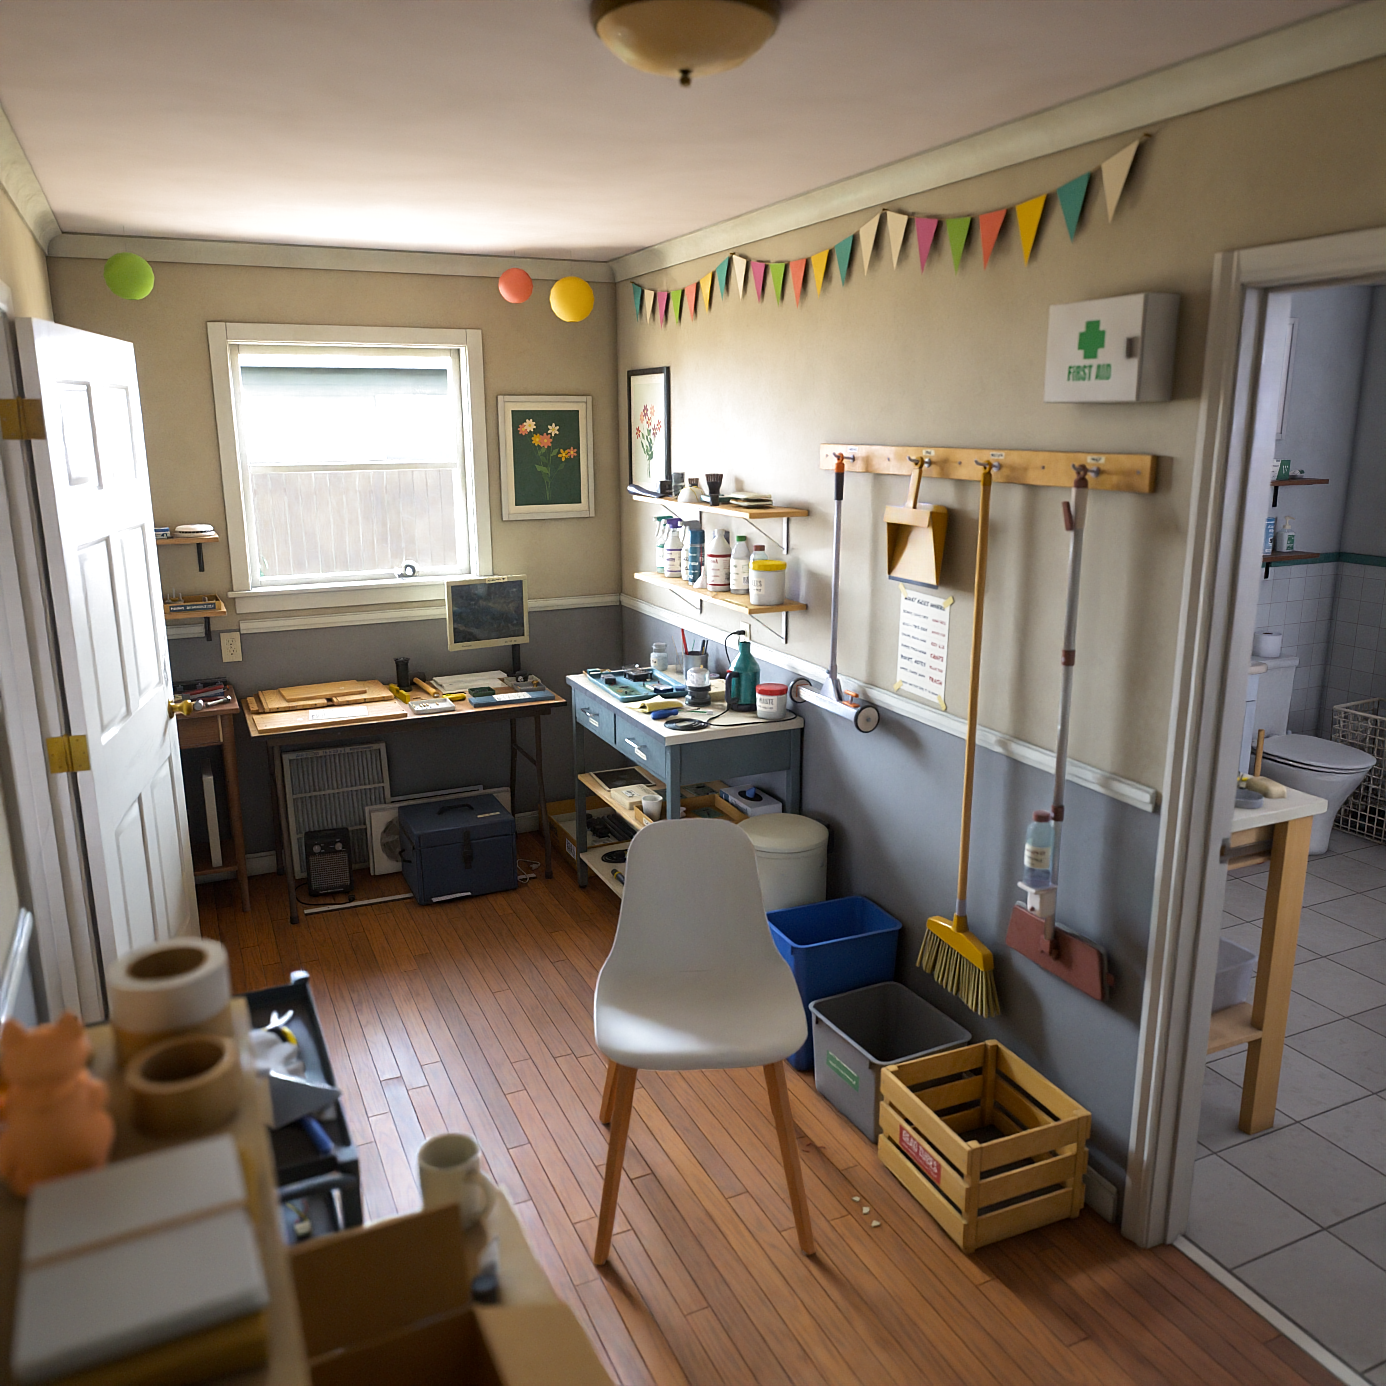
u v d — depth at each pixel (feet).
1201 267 7.052
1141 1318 7.699
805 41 6.399
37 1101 3.154
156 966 3.975
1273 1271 8.115
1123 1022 8.324
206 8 5.837
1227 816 7.710
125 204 11.133
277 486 38.174
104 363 10.066
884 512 10.416
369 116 7.939
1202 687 7.371
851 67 6.880
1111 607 8.016
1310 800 9.069
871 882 11.269
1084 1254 8.289
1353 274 6.221
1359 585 17.246
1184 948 7.809
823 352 11.074
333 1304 3.541
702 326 13.403
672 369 14.290
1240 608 7.286
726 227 12.359
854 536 10.910
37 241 11.820
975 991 9.512
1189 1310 7.765
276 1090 5.324
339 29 6.162
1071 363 7.711
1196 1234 8.485
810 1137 9.650
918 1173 8.758
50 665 8.794
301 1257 3.500
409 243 13.706
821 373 11.146
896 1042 10.626
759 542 12.667
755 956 9.176
